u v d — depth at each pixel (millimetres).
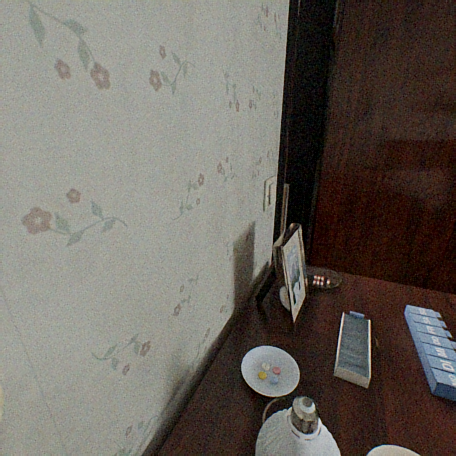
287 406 356
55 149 164
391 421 337
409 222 1432
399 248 1498
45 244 168
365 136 1354
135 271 250
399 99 1254
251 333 485
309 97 1412
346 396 369
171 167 277
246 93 435
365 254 1573
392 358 430
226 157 401
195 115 305
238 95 407
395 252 1513
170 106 261
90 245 199
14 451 170
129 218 232
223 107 367
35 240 162
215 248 415
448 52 1141
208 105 328
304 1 1279
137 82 217
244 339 471
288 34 602
